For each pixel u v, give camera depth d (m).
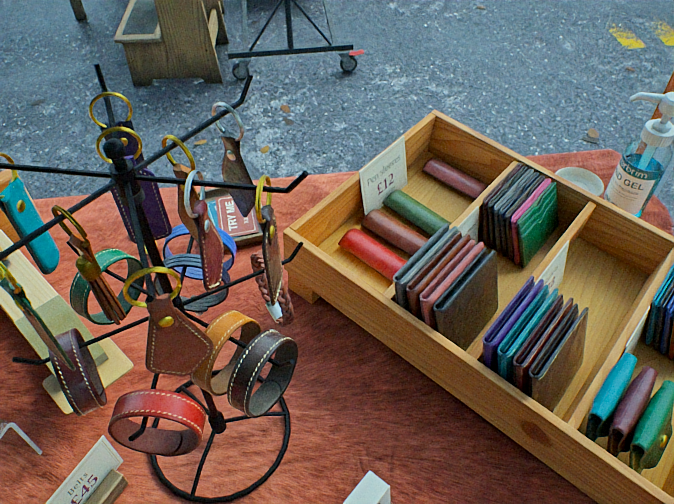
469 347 0.643
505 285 0.701
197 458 0.588
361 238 0.713
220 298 0.508
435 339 0.571
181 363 0.350
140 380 0.649
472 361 0.558
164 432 0.433
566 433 0.518
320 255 0.629
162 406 0.382
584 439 0.515
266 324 0.699
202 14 2.210
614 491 0.521
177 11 2.196
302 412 0.621
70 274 0.756
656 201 0.843
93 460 0.534
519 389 0.552
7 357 0.671
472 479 0.571
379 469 0.579
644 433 0.509
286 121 2.238
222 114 0.384
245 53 2.357
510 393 0.539
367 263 0.697
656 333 0.636
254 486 0.563
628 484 0.501
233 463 0.584
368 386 0.641
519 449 0.591
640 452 0.522
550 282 0.668
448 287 0.585
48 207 0.842
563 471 0.557
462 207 0.780
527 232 0.692
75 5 2.779
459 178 0.792
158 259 0.396
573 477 0.551
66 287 0.741
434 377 0.615
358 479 0.572
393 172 0.763
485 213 0.703
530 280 0.597
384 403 0.627
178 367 0.352
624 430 0.508
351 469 0.579
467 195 0.784
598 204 0.710
